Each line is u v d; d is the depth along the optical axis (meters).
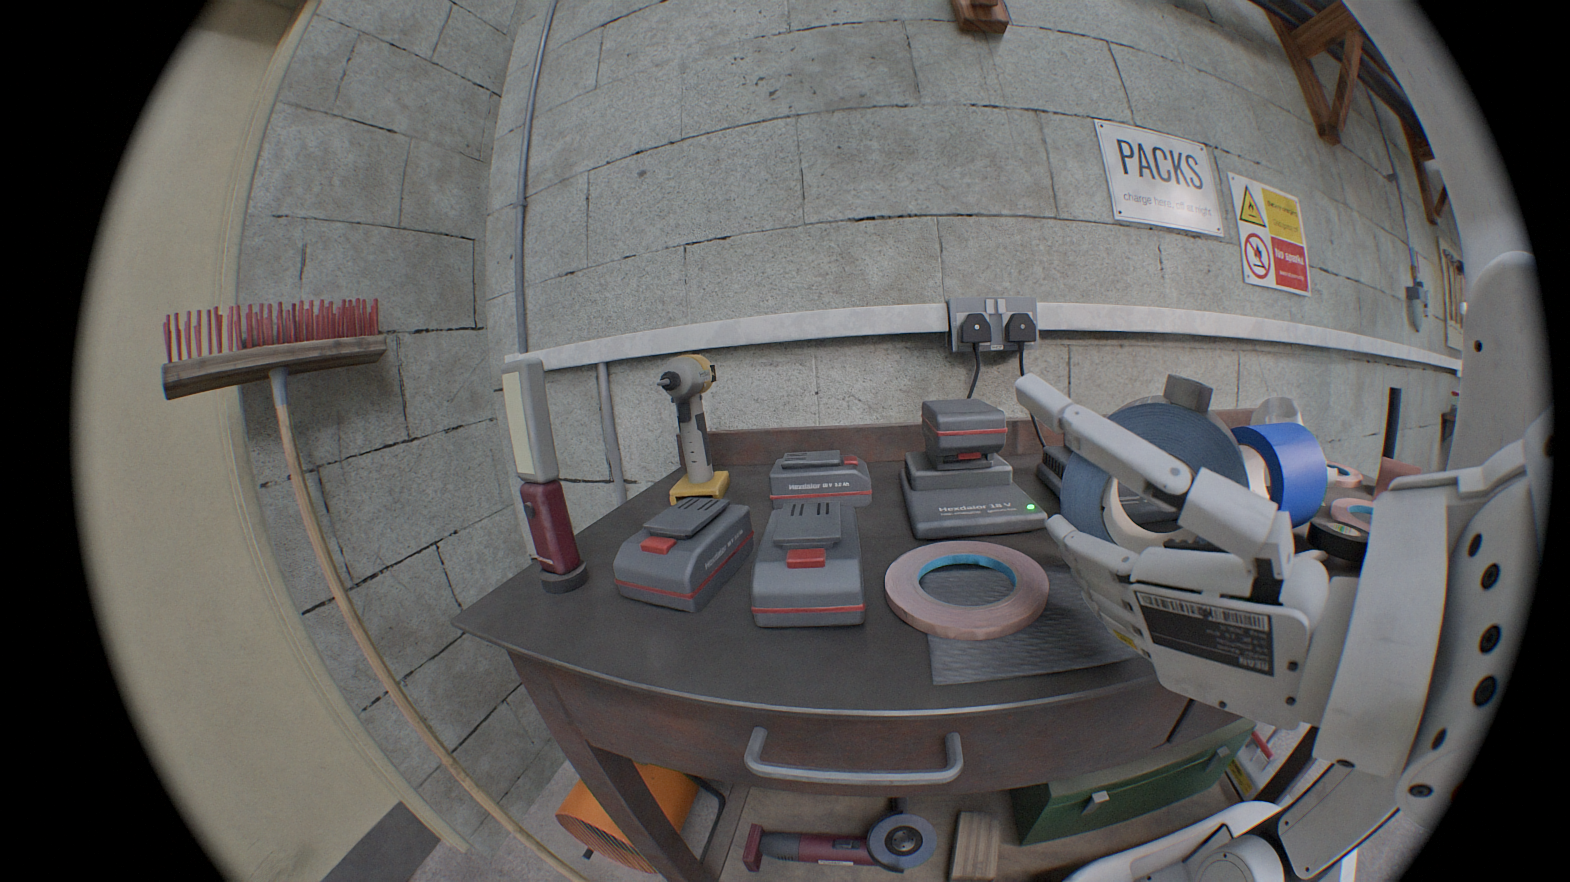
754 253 0.678
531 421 0.285
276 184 0.195
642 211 0.692
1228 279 0.529
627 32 0.607
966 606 0.253
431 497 0.633
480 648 0.685
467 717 0.580
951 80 0.556
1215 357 0.568
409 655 0.492
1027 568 0.286
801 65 0.589
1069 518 0.270
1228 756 0.341
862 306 0.670
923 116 0.582
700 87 0.623
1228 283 0.531
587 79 0.643
